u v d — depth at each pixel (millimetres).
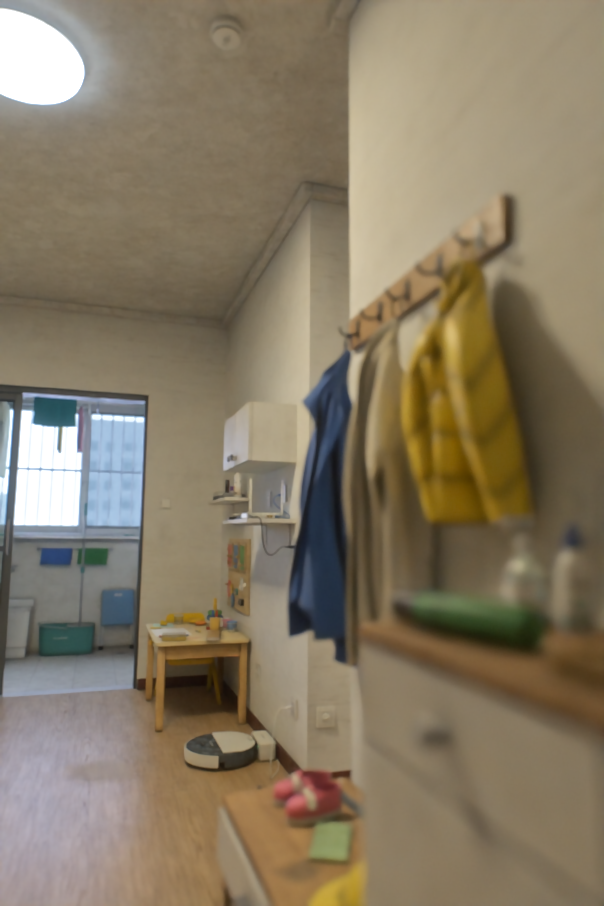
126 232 3449
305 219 3052
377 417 1298
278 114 2473
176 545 4569
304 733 2697
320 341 2915
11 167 2845
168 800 2550
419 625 814
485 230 1162
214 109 2447
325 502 1571
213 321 4813
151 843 2194
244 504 4010
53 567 5929
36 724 3552
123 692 4285
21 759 3000
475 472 999
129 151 2719
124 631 6053
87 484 6131
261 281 3865
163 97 2382
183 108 2442
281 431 2990
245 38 2096
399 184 1562
